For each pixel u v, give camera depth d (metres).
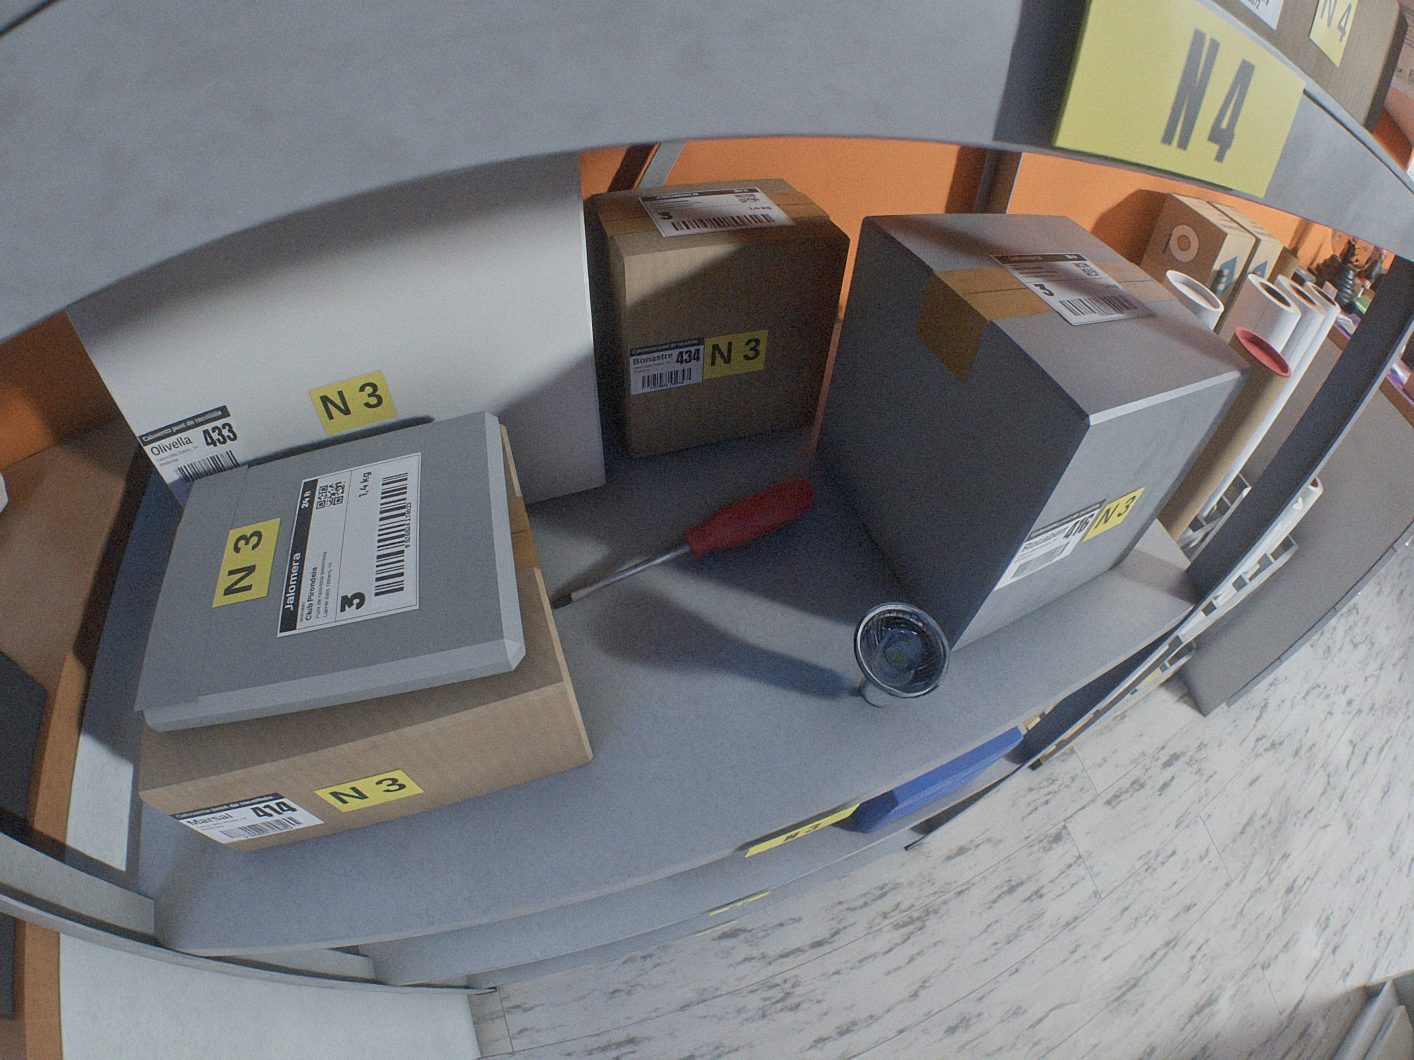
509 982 0.776
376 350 0.322
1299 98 0.055
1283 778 1.002
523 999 0.839
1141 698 1.194
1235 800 0.993
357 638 0.243
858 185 0.537
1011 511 0.292
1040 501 0.270
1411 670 1.127
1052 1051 0.733
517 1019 0.815
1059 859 0.977
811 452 0.500
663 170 0.454
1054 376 0.248
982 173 0.542
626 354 0.413
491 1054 0.769
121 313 0.235
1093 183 0.603
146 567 0.377
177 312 0.252
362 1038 0.464
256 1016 0.322
